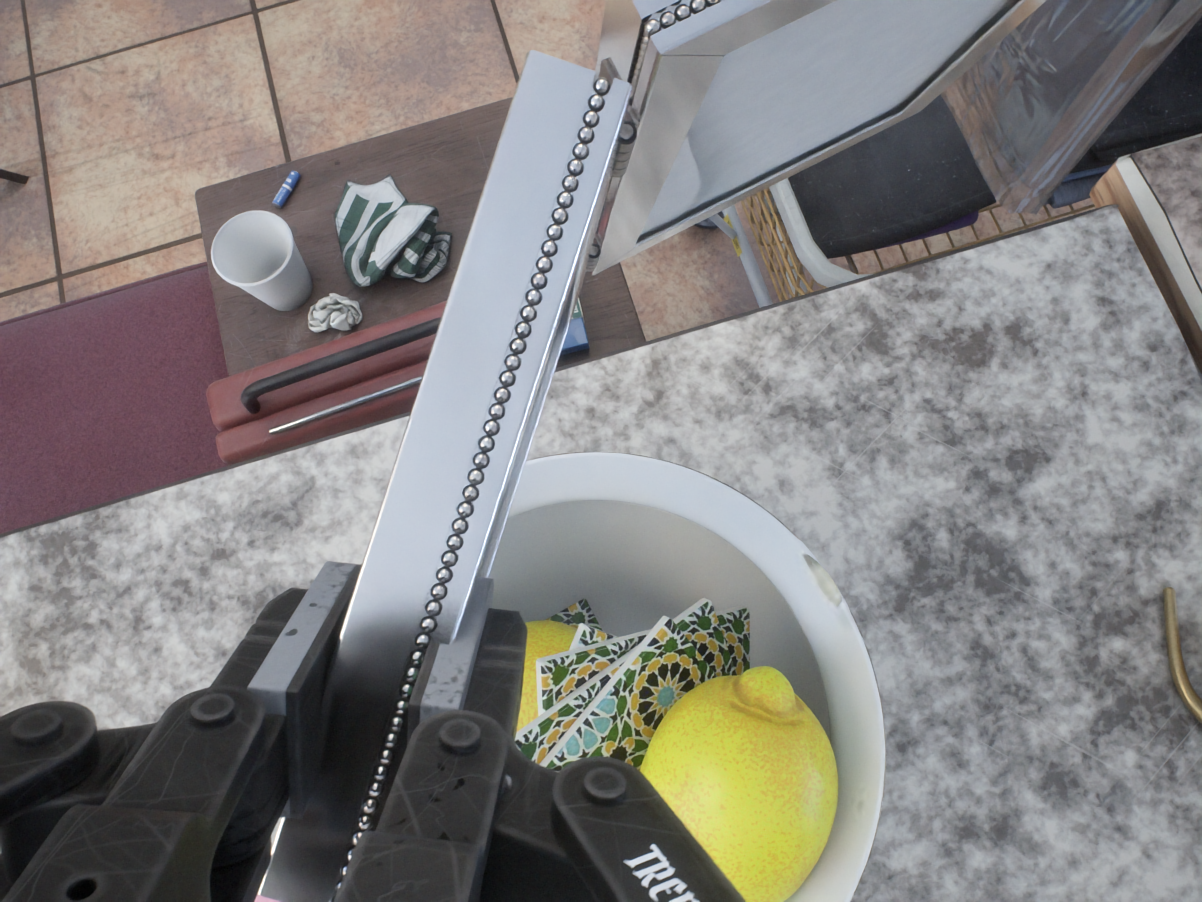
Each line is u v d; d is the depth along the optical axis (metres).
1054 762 0.454
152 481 1.017
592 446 0.511
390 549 0.129
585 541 0.454
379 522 0.129
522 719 0.384
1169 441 0.492
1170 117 0.957
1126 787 0.449
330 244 0.941
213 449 1.027
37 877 0.080
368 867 0.085
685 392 0.516
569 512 0.439
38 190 1.635
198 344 1.061
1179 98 0.963
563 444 0.512
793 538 0.352
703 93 0.161
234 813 0.109
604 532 0.450
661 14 0.132
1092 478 0.490
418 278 0.918
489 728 0.112
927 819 0.450
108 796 0.096
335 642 0.133
